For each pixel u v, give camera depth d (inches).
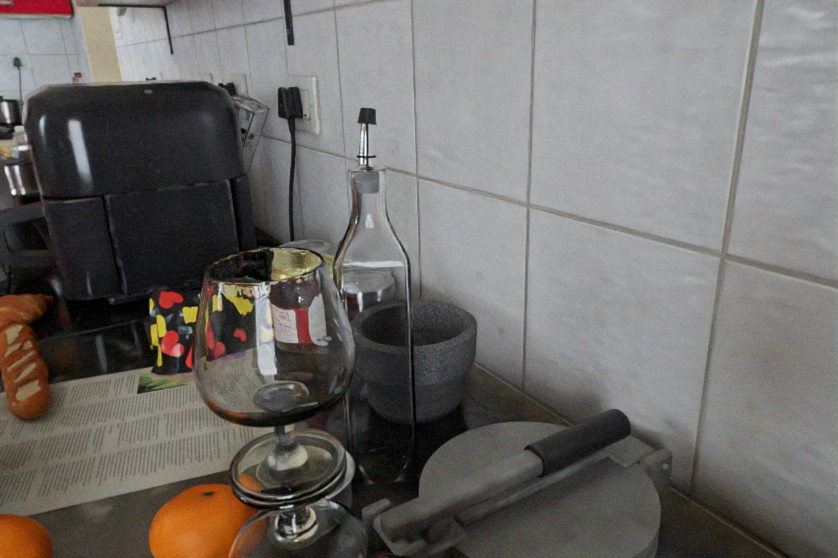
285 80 41.42
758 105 15.36
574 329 22.49
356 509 19.48
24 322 33.37
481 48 23.77
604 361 21.54
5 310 32.92
